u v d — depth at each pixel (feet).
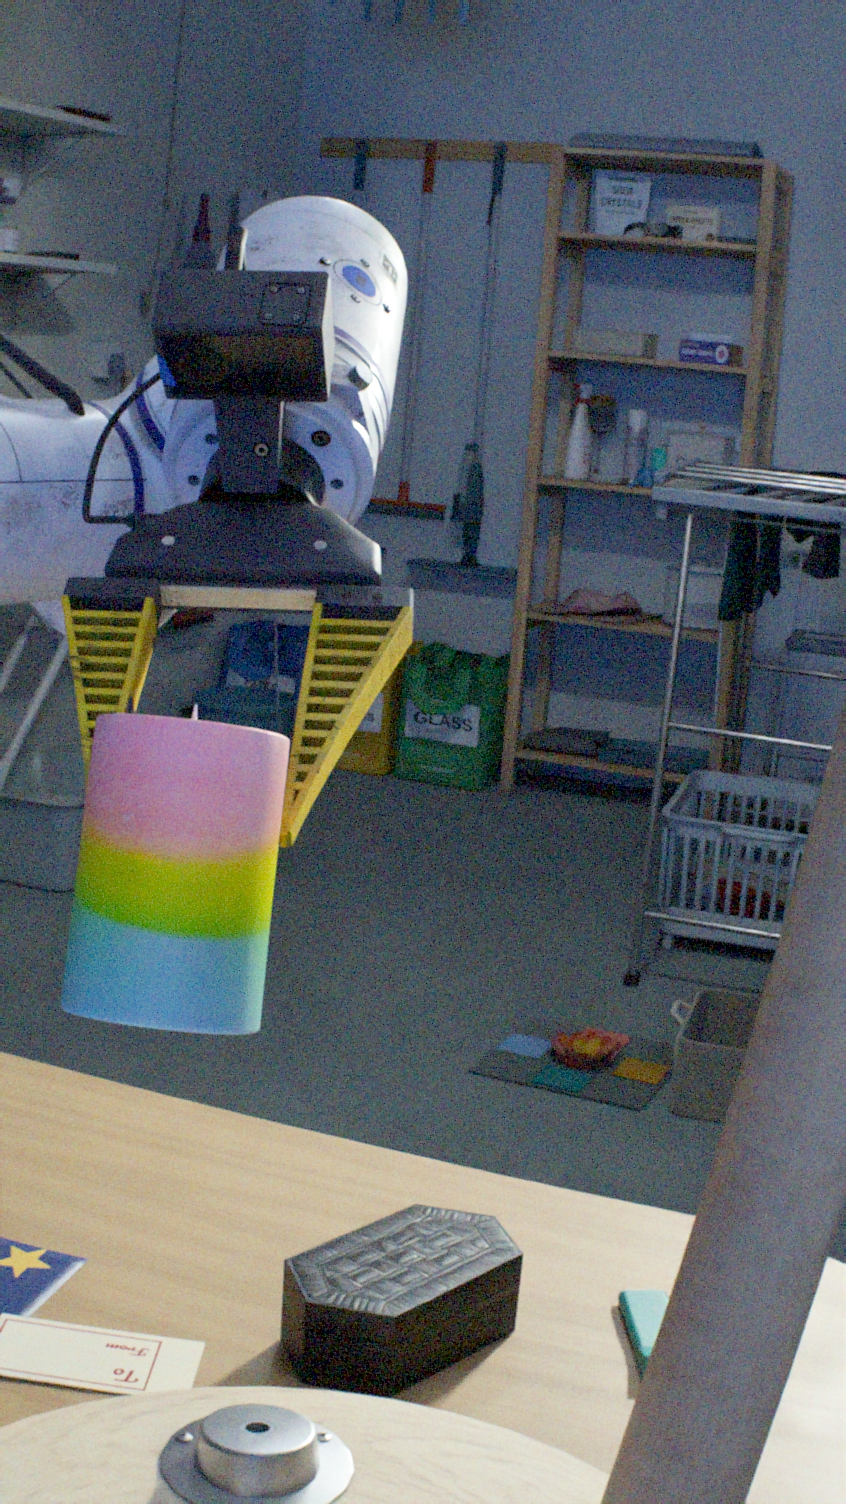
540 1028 10.109
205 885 1.839
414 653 16.598
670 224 14.801
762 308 14.063
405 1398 2.150
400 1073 9.360
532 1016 10.290
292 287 2.154
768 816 12.778
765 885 12.266
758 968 11.485
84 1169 2.708
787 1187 1.230
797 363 15.099
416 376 16.185
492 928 11.926
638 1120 8.965
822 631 15.508
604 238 14.411
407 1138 8.562
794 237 14.868
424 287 16.163
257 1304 2.353
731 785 12.821
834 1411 2.164
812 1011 1.201
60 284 12.260
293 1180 2.743
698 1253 1.281
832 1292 2.485
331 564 2.288
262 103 15.471
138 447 2.737
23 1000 9.910
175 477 2.492
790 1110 1.218
